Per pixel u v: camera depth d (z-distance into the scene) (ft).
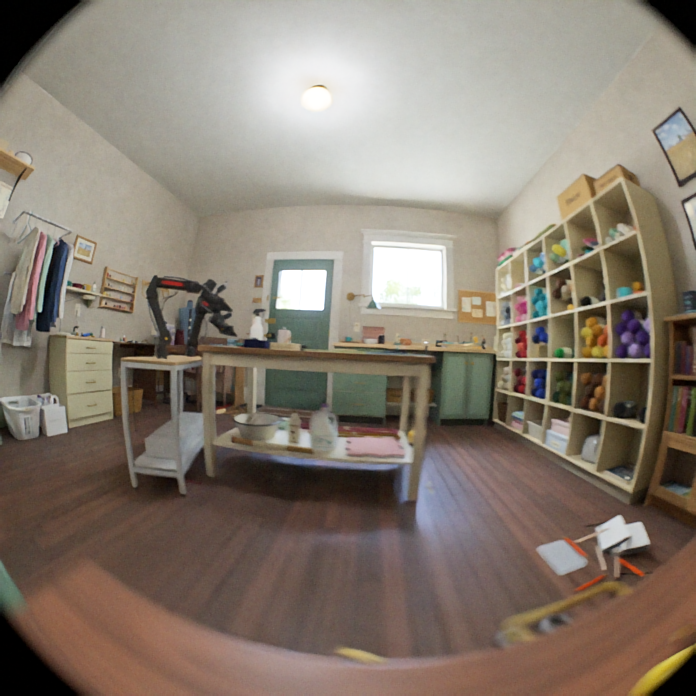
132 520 2.369
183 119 5.262
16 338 3.068
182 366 3.810
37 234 2.734
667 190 2.403
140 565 1.669
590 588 1.455
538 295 6.823
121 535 1.983
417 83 4.773
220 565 2.172
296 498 4.111
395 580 2.296
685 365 2.257
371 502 4.168
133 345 7.813
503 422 8.662
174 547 2.210
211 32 2.472
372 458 4.467
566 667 0.205
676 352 2.469
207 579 1.886
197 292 4.434
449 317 11.529
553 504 3.526
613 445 3.813
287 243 11.906
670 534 1.488
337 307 11.683
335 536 3.140
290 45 3.479
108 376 6.059
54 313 3.740
